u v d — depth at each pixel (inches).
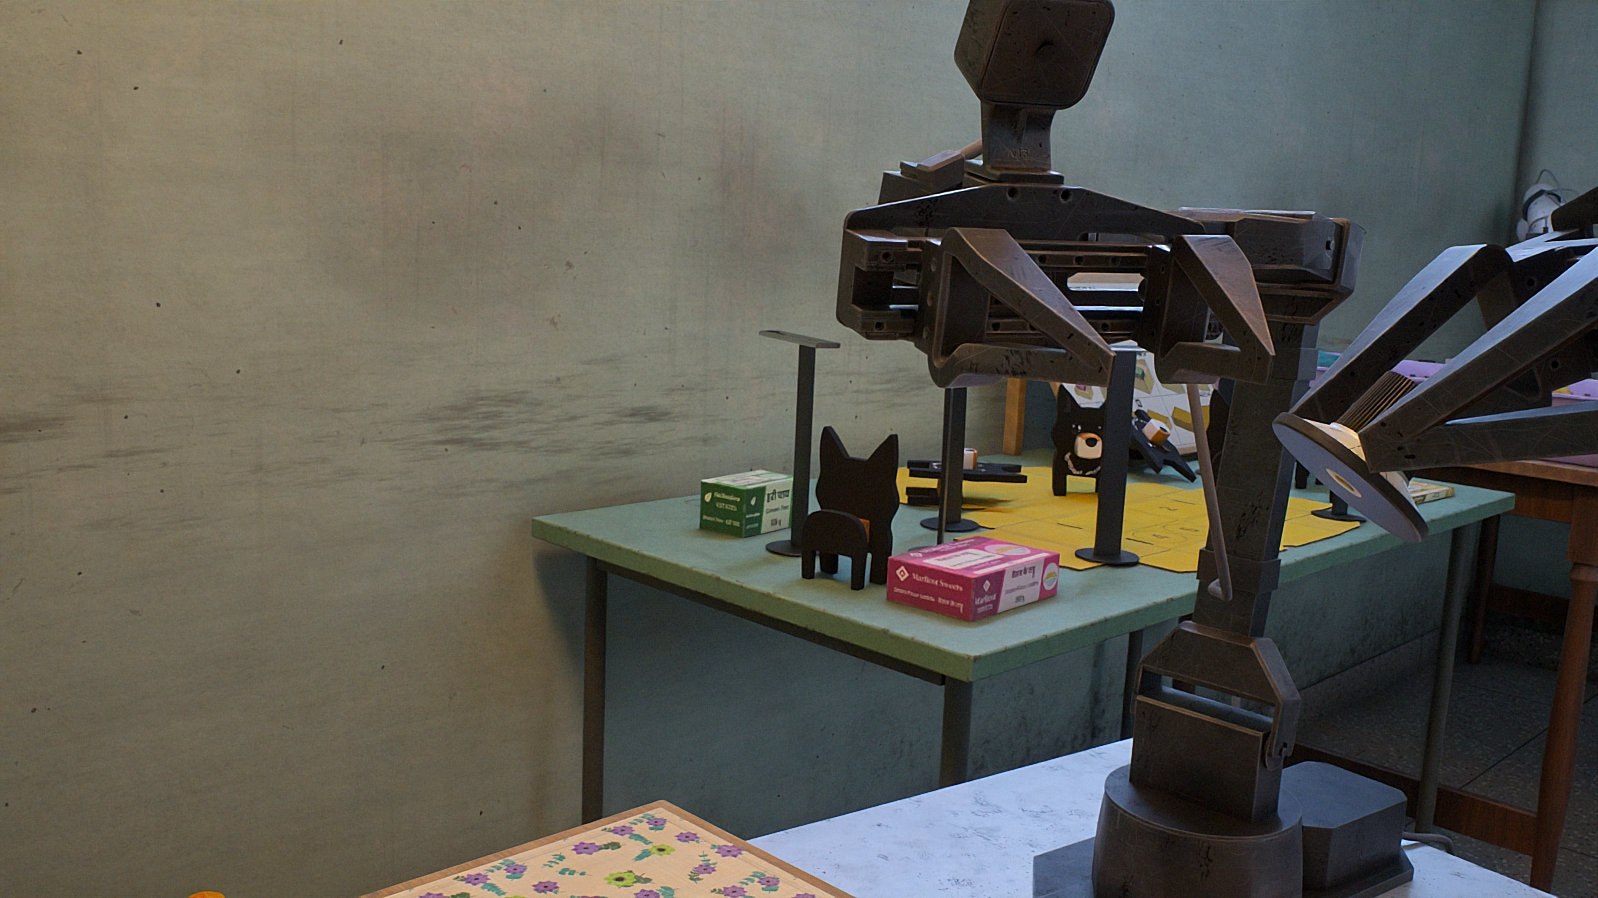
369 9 55.01
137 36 49.02
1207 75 99.64
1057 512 68.79
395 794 61.04
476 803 64.15
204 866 55.29
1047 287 17.23
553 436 64.28
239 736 55.59
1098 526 59.09
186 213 51.16
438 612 61.30
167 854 54.15
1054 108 20.59
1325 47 111.65
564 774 67.58
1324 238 30.80
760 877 28.35
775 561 56.78
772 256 72.31
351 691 58.83
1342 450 13.11
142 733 52.80
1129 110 93.25
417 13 56.48
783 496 62.51
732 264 70.46
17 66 46.47
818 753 80.50
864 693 82.64
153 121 49.84
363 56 55.12
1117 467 58.88
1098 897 34.56
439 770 62.47
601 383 65.77
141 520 51.62
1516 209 146.68
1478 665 148.53
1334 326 119.91
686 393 69.56
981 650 45.93
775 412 74.09
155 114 49.85
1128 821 33.72
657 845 29.59
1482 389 12.36
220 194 51.94
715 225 69.29
